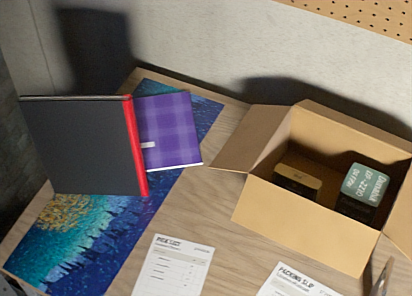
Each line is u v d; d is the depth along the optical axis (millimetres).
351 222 941
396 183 1105
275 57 1209
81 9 1378
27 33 1566
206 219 1113
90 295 1012
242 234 1091
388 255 1052
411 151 1041
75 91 1679
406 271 1028
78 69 1584
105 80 1564
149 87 1337
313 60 1165
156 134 1238
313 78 1203
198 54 1313
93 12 1366
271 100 1318
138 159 1050
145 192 1137
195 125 1253
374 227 1090
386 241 1071
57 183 1122
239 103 1301
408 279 1018
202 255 1063
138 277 1035
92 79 1590
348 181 1036
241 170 1021
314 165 1188
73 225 1106
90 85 1617
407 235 952
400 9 907
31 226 1104
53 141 1013
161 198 1144
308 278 1028
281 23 1129
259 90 1311
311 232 968
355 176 1042
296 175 1059
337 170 1176
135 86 1341
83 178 1104
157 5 1250
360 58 1101
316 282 1022
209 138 1239
